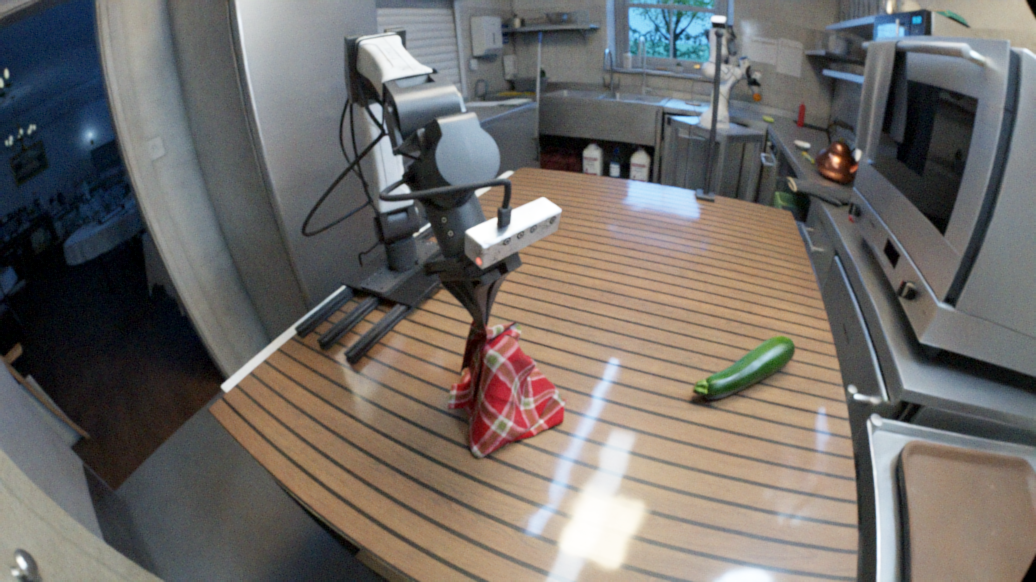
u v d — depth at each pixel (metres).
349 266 1.475
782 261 0.778
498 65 3.235
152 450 1.302
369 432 0.491
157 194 1.147
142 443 1.325
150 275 1.793
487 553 0.351
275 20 0.883
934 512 0.262
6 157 2.777
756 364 0.485
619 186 1.185
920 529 0.255
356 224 1.459
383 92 0.377
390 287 0.718
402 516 0.389
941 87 0.331
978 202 0.270
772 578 0.274
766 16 2.202
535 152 2.854
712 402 0.490
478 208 0.400
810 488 0.349
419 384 0.564
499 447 0.456
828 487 0.342
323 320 0.699
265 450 0.456
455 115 0.315
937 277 0.381
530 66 3.437
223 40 0.843
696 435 0.450
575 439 0.469
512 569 0.334
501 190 1.199
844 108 2.011
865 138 0.604
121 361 1.839
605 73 3.160
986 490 0.231
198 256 1.413
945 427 0.369
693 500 0.376
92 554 0.250
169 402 1.577
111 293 2.685
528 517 0.385
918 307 0.432
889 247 0.569
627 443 0.456
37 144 3.439
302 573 0.967
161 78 1.016
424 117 0.364
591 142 3.068
